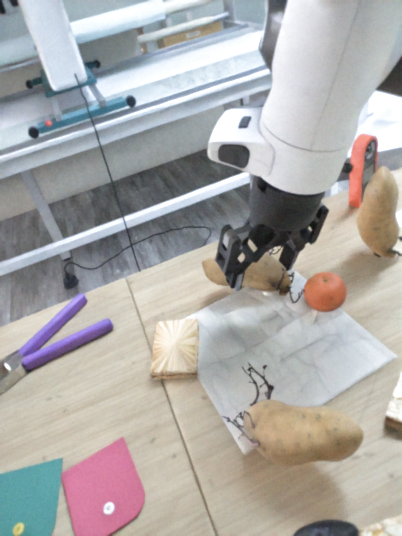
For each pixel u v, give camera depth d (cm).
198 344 49.7
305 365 45.0
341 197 69.0
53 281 217.6
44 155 151.5
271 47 34.9
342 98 30.2
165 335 49.9
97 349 53.2
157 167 303.2
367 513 33.2
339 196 69.4
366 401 40.5
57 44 150.4
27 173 197.7
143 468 39.8
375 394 40.9
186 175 283.5
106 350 52.7
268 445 34.3
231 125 38.5
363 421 39.0
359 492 34.5
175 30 253.1
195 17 402.9
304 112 31.9
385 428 38.1
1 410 48.6
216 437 40.7
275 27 33.7
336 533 23.2
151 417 43.9
